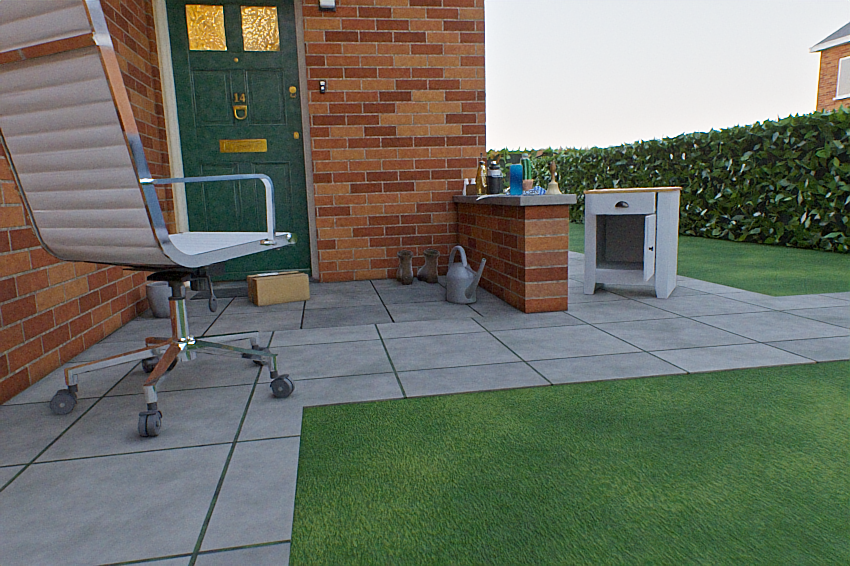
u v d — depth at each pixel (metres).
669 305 2.913
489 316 2.796
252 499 1.184
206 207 4.074
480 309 2.964
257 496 1.195
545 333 2.437
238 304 3.326
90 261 1.785
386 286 3.786
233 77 3.967
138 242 1.485
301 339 2.473
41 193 1.590
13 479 1.314
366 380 1.904
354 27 3.823
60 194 1.553
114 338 2.608
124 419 1.643
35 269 2.046
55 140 1.479
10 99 1.499
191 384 1.927
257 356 1.760
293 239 1.878
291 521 1.100
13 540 1.079
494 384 1.824
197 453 1.406
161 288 2.971
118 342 2.534
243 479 1.269
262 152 4.070
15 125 1.528
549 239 2.792
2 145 1.577
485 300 3.199
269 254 4.182
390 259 4.094
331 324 2.737
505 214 3.043
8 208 1.899
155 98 3.693
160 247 1.451
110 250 1.563
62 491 1.250
